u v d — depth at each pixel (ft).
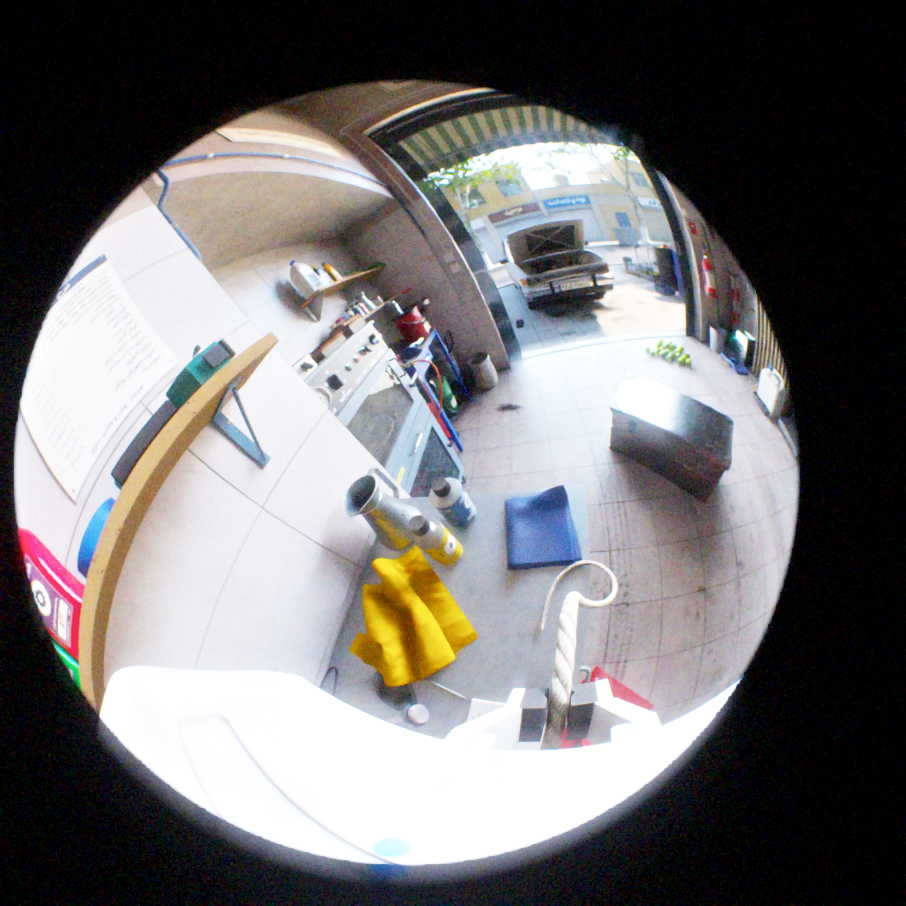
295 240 3.353
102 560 0.237
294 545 1.406
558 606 0.955
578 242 5.829
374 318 5.500
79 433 0.302
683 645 0.962
